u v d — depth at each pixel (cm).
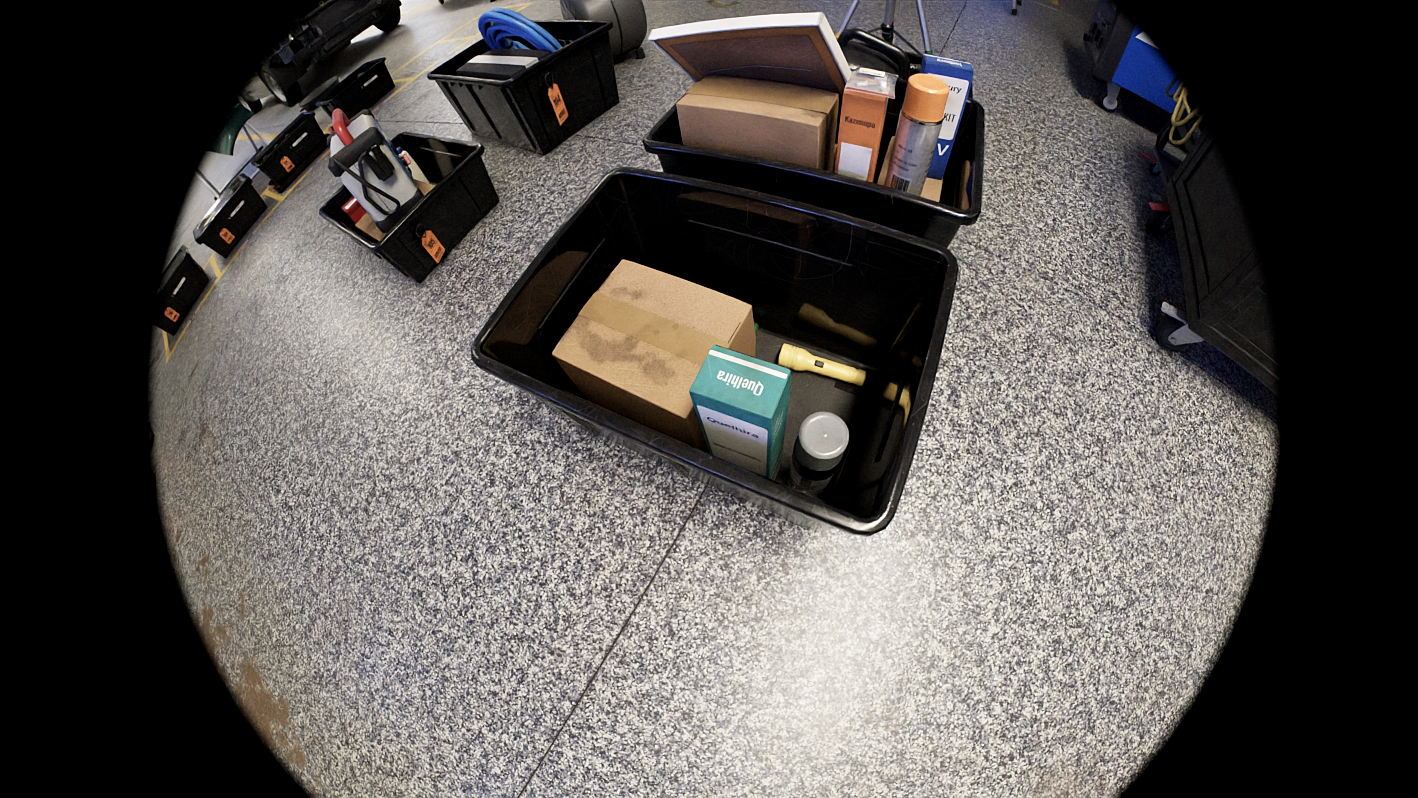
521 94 104.1
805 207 60.8
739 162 66.0
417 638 69.6
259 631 70.4
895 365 67.0
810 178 63.2
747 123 63.5
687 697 62.9
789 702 61.0
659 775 57.4
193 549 81.7
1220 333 58.9
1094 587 60.4
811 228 62.8
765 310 84.2
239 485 89.3
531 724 62.2
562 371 75.3
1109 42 95.2
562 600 71.4
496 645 68.6
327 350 104.8
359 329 105.9
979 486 71.7
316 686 64.9
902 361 62.2
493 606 71.7
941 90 48.7
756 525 73.9
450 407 90.5
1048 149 109.5
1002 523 68.4
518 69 101.5
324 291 117.3
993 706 55.6
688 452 47.3
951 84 56.6
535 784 57.2
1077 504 67.3
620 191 72.0
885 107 54.6
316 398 97.8
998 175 104.6
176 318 133.0
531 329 65.1
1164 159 93.5
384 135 87.3
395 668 67.0
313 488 85.9
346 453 88.9
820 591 68.1
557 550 75.3
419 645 69.0
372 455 87.8
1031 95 124.8
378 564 76.6
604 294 70.5
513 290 60.2
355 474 86.2
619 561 73.5
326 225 136.8
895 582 67.1
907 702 58.5
